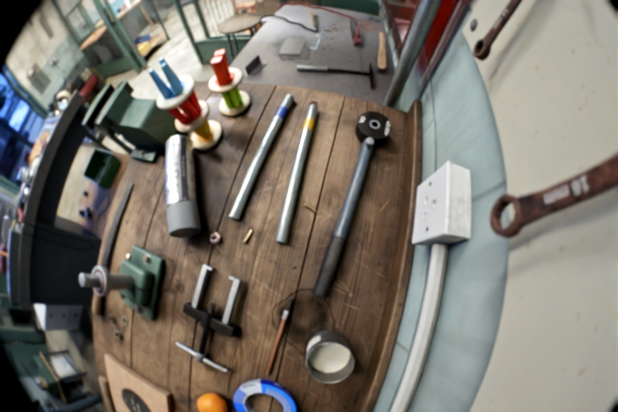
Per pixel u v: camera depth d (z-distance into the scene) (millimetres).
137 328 310
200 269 362
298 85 614
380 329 338
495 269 150
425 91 420
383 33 682
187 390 283
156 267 338
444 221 207
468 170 223
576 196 53
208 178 412
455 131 272
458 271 207
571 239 66
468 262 194
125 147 1095
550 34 60
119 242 359
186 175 356
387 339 299
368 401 265
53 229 541
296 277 369
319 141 444
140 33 1948
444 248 232
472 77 223
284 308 352
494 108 155
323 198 411
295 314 351
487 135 193
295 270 372
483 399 82
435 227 225
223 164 422
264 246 381
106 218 1043
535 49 83
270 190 410
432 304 215
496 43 136
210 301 346
